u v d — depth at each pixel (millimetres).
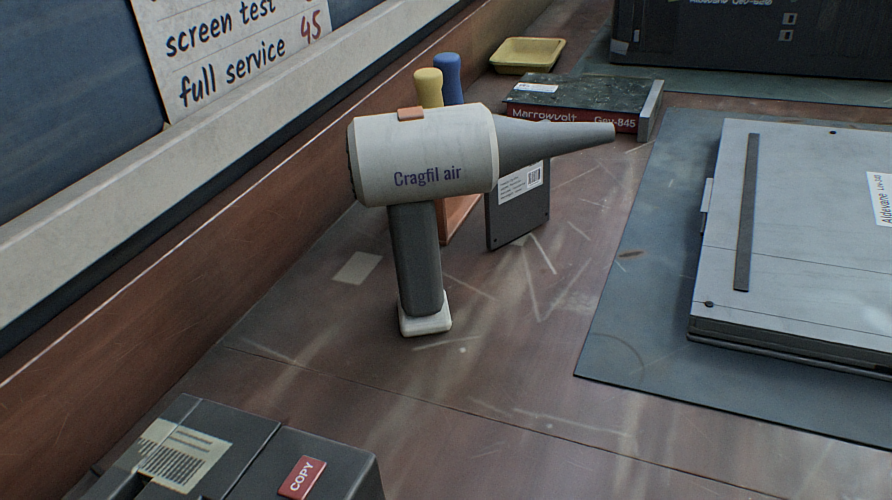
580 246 558
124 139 412
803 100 763
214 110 457
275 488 296
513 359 453
